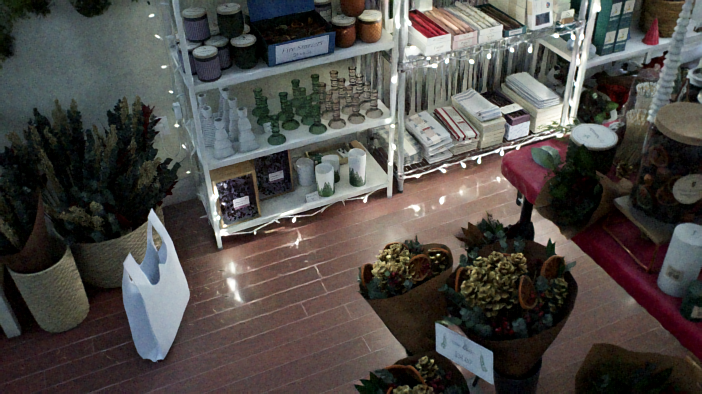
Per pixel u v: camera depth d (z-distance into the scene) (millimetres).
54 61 2401
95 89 2519
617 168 1735
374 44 2414
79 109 2537
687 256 1330
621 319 2309
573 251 2590
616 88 3131
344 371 2180
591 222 1517
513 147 3178
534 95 3031
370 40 2407
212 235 2750
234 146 2508
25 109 2455
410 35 2654
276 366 2207
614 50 2990
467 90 3120
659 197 1394
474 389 2084
